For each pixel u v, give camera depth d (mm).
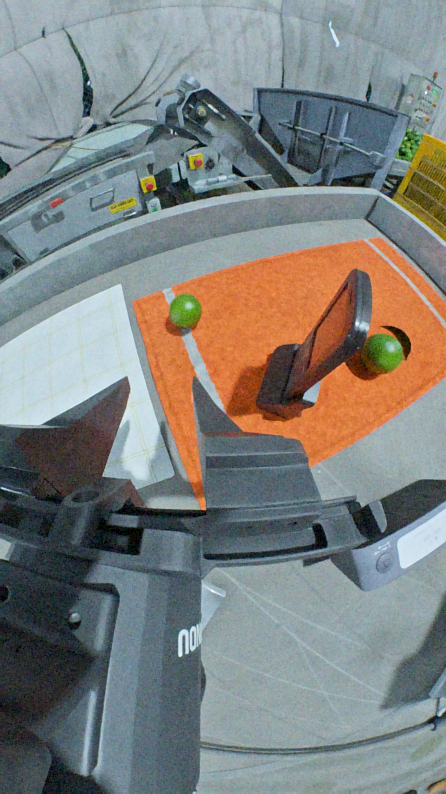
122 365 274
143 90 889
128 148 1009
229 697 110
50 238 812
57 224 770
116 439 238
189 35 531
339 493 195
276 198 309
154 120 1198
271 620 150
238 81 958
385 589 143
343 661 114
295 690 105
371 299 91
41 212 656
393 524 127
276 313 280
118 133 1204
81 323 312
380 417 215
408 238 308
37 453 57
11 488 52
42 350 302
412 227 286
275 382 216
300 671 117
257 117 630
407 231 302
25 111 672
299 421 224
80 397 263
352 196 318
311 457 209
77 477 78
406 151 645
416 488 167
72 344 298
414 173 450
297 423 224
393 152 561
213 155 764
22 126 759
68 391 268
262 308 285
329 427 218
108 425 102
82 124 1006
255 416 231
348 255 320
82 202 738
